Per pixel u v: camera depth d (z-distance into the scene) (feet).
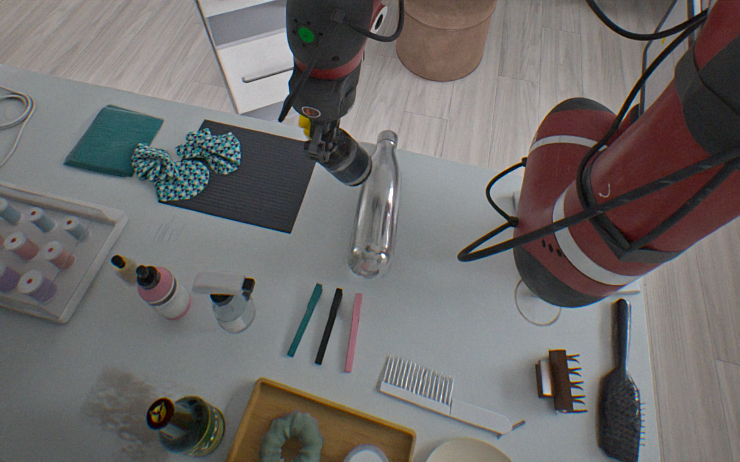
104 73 7.464
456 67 7.276
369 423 2.539
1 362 2.670
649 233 1.313
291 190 3.360
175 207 3.263
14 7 8.306
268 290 2.949
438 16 6.492
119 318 2.826
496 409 2.605
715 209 1.232
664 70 2.054
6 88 3.787
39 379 2.626
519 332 2.846
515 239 1.250
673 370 5.173
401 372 2.700
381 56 7.865
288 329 2.818
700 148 1.151
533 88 7.545
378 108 7.211
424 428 2.543
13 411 2.534
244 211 3.254
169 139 3.593
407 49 7.320
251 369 2.686
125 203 3.269
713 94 1.077
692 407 4.968
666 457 4.703
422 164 3.528
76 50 7.740
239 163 3.447
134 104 3.781
